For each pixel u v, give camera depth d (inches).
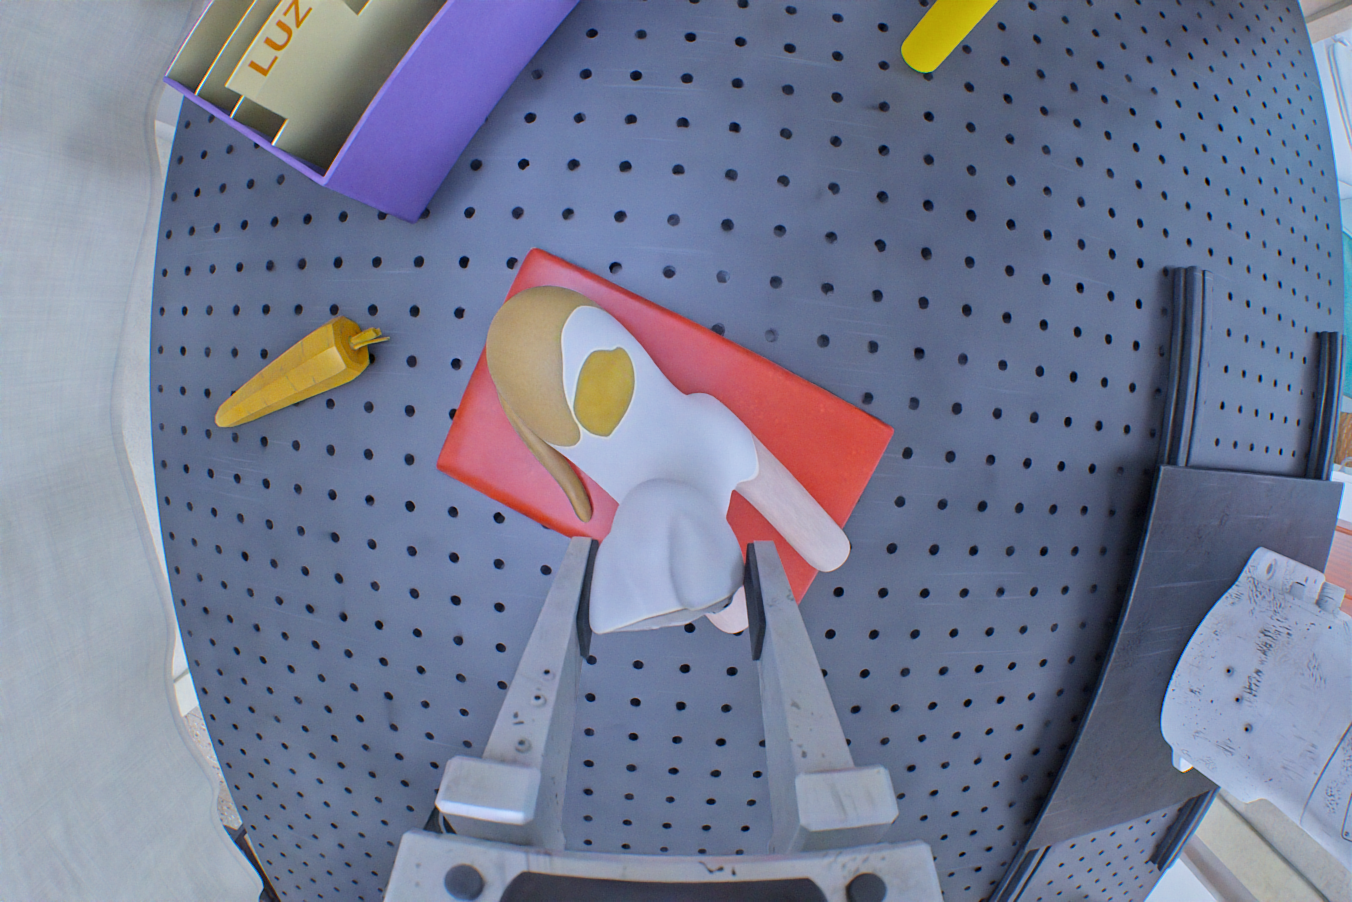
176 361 10.60
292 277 10.36
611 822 12.18
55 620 7.34
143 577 10.63
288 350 9.58
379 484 10.98
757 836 12.25
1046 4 9.29
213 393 10.72
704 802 12.06
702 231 10.26
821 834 3.05
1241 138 9.50
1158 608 10.30
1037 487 10.92
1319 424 10.37
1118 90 9.55
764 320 10.49
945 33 8.07
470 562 11.19
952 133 9.89
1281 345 10.34
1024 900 13.08
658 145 10.03
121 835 7.85
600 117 9.94
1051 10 9.31
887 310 10.44
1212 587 10.25
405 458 10.96
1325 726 5.60
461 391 10.70
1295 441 10.74
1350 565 18.97
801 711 4.06
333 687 11.74
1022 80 9.65
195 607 11.54
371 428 10.81
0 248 5.53
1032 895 13.05
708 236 10.28
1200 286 9.43
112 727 9.04
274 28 5.22
